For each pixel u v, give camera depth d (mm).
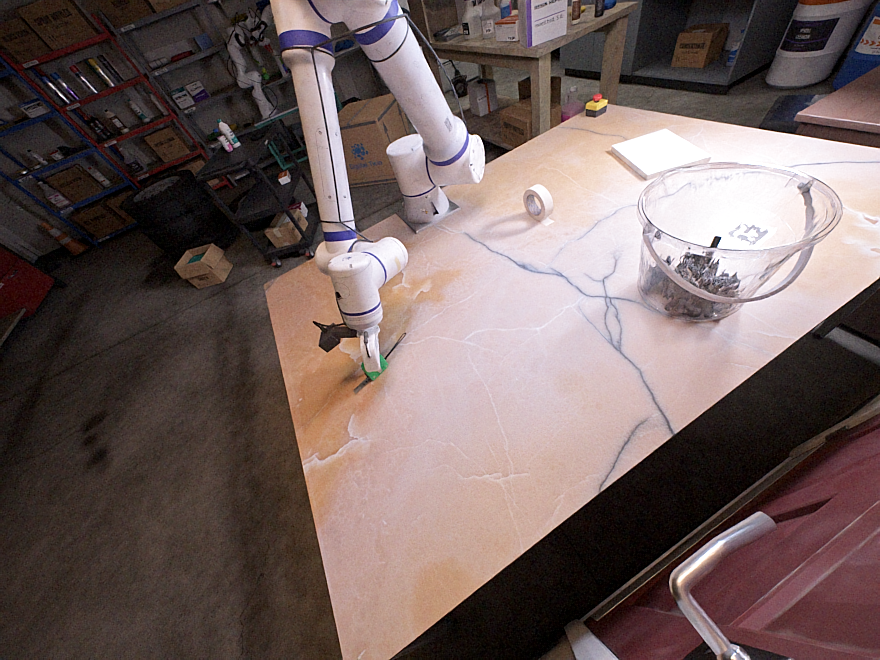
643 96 3128
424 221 1341
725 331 747
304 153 4705
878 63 2141
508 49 2094
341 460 785
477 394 804
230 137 2490
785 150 1083
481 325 939
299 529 1395
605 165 1297
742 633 308
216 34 3909
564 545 1134
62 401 2397
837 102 1116
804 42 2360
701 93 2879
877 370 1232
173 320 2722
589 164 1331
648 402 691
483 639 1038
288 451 1650
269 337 2263
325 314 1151
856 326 1304
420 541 636
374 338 803
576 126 1570
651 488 1174
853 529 359
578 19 2024
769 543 506
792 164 1033
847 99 1112
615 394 719
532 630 1023
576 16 2012
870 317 1253
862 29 2368
